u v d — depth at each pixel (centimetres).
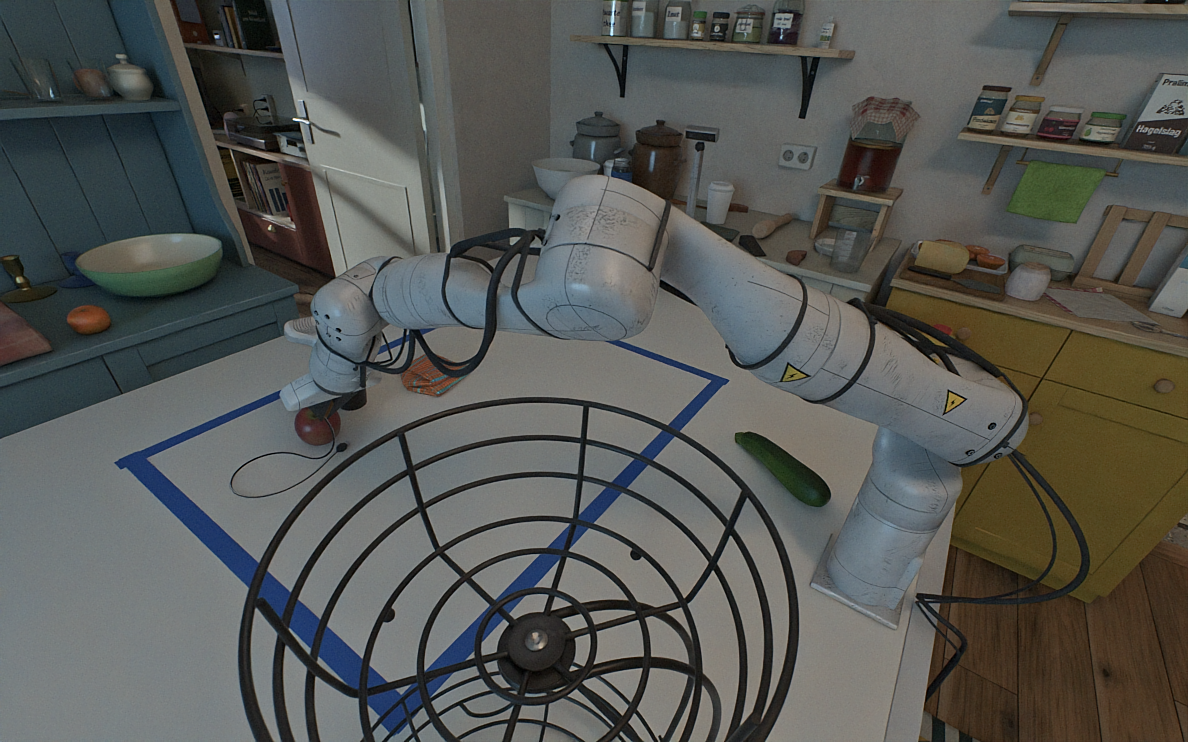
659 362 118.0
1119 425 140.4
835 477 88.9
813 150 186.9
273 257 377.1
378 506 78.4
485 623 27.7
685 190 224.2
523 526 76.6
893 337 45.4
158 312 113.3
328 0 199.9
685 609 29.0
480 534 75.0
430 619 27.7
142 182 130.6
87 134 119.7
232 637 60.7
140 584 65.7
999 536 171.1
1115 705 141.1
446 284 44.0
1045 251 159.8
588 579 69.7
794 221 199.9
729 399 107.0
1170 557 185.3
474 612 64.9
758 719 17.2
